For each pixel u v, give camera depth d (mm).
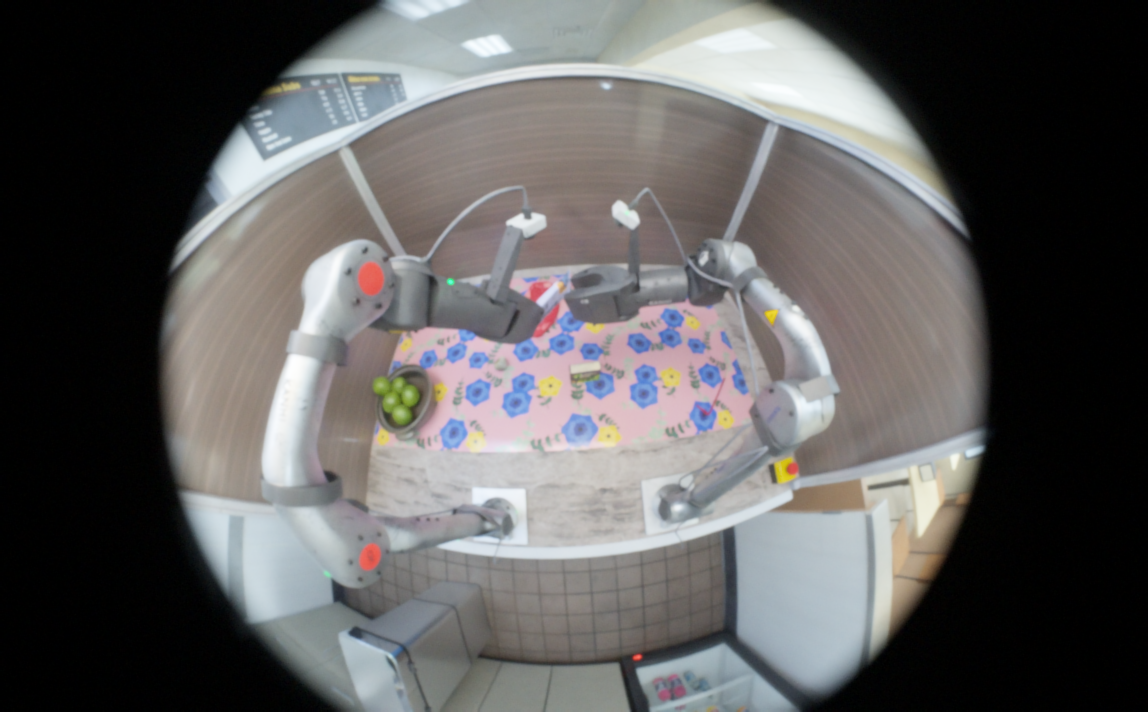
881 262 192
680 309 810
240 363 158
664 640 734
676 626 780
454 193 580
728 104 305
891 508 717
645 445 586
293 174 176
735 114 327
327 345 101
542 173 572
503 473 558
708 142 439
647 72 263
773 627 408
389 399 555
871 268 224
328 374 106
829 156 206
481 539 459
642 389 661
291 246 253
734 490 504
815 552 408
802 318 152
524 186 606
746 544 833
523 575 1009
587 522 496
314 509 72
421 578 929
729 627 673
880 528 203
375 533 114
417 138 373
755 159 444
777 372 626
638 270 357
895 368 197
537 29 824
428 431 606
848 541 291
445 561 1018
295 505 60
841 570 265
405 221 619
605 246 857
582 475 555
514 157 510
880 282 209
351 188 393
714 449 567
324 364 101
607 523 493
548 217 726
